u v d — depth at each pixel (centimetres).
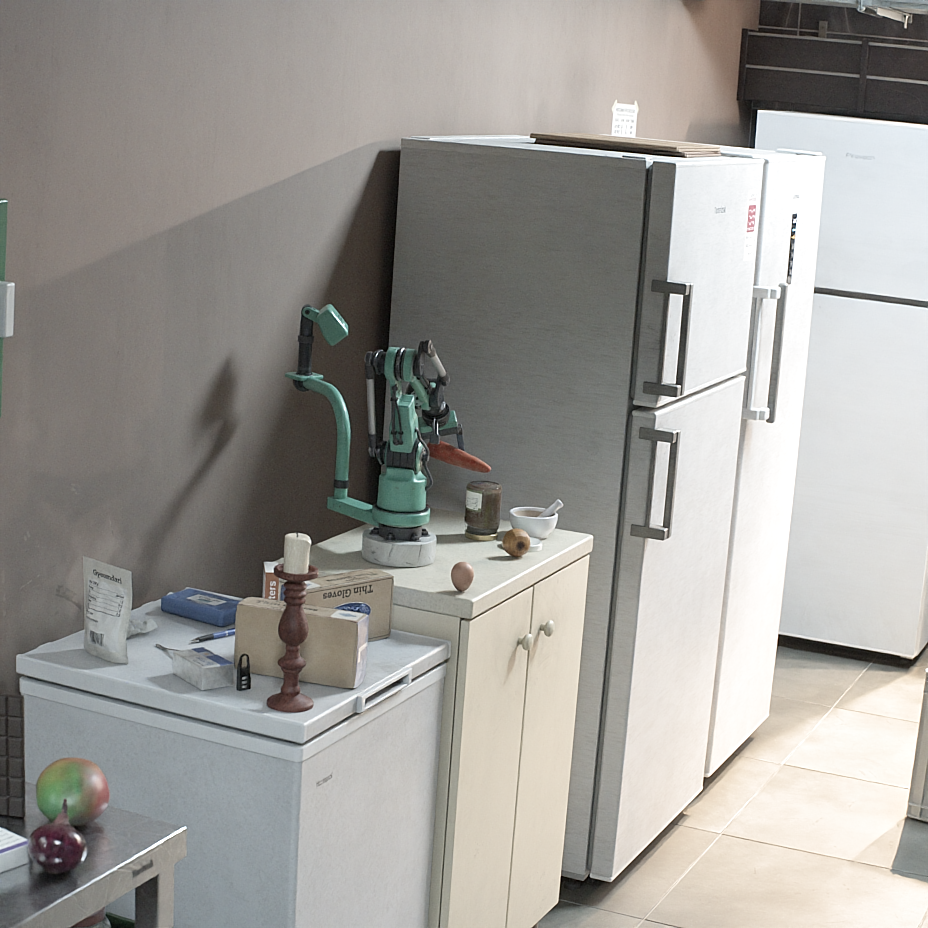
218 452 388.8
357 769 322.6
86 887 233.5
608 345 420.6
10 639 332.1
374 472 456.0
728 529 487.5
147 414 362.5
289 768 303.4
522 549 379.2
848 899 452.5
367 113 425.0
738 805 510.4
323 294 419.5
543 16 507.7
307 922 313.5
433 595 351.8
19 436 326.2
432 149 430.2
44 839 233.0
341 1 405.9
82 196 332.1
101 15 327.9
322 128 407.4
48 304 328.1
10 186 312.8
